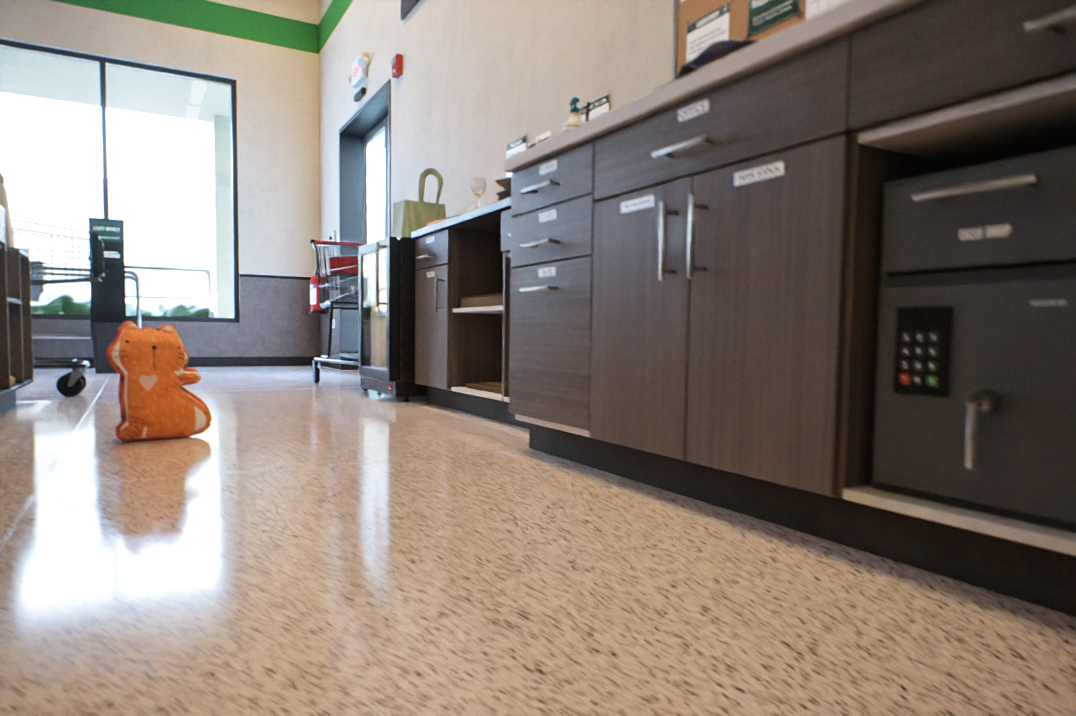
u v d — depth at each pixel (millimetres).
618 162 1733
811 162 1237
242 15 7094
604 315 1798
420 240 3646
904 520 1183
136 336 2323
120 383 2322
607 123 1723
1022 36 939
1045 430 969
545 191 2046
